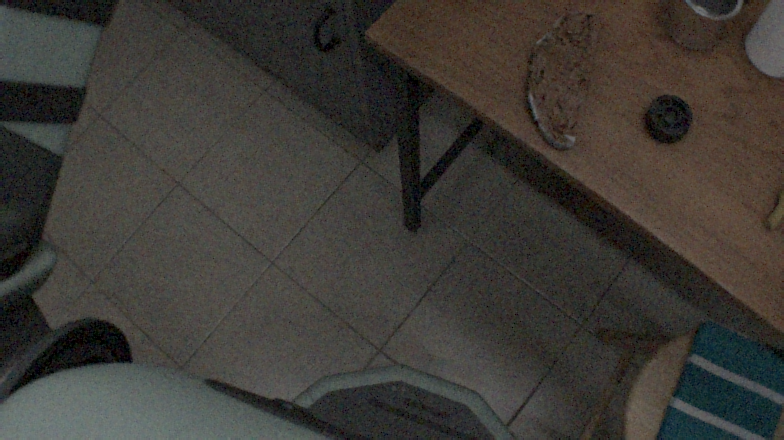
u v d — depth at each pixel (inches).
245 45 60.93
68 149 63.30
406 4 31.92
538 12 31.54
